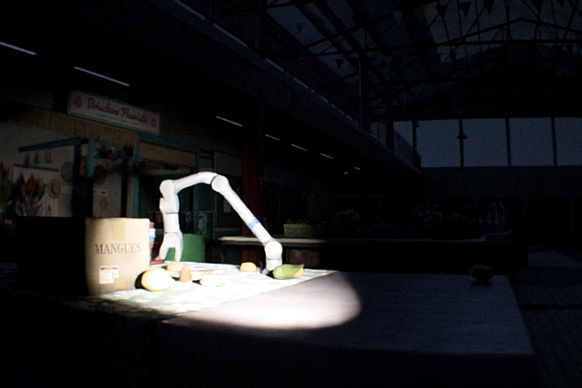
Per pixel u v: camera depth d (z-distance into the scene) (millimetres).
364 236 4447
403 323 1034
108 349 1060
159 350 1012
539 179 27241
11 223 7765
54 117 5356
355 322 1059
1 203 5469
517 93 27925
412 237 4129
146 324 1023
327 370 861
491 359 745
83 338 1096
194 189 8250
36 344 1162
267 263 2030
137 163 6819
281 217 13432
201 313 1143
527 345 773
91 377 1079
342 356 852
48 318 1151
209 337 964
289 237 4445
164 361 1006
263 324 1037
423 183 30273
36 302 1182
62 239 1347
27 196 5563
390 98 21754
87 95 5865
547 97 27104
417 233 4141
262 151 9509
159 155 7334
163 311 1138
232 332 953
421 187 30316
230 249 10863
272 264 2017
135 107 6762
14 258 5233
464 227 4081
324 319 1097
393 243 3800
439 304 1263
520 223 10730
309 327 1011
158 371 1011
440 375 778
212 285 1602
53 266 1366
